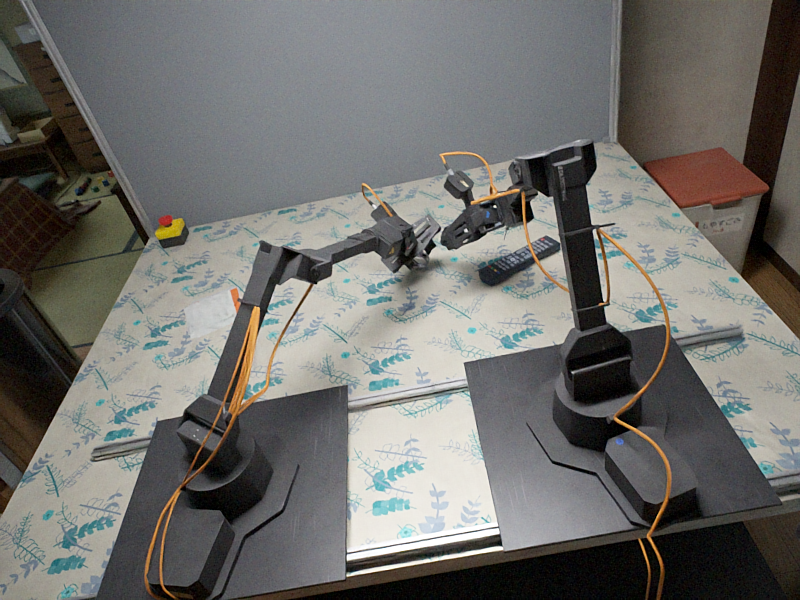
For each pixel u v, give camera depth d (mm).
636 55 2022
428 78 1594
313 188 1766
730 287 1159
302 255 911
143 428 1155
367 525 898
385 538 875
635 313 1152
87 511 1019
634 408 855
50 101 4296
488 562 868
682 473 781
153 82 1543
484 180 1697
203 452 881
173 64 1519
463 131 1694
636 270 1254
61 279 3406
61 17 1433
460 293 1304
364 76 1577
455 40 1539
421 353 1176
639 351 1037
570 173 762
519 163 810
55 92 4266
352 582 852
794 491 816
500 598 1333
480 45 1552
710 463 844
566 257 801
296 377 1189
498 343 1157
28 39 4083
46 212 3841
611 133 1714
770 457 863
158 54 1502
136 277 1631
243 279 1519
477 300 1274
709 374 1002
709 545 1339
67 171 4866
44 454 1150
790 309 2168
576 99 1663
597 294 817
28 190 3782
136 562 892
